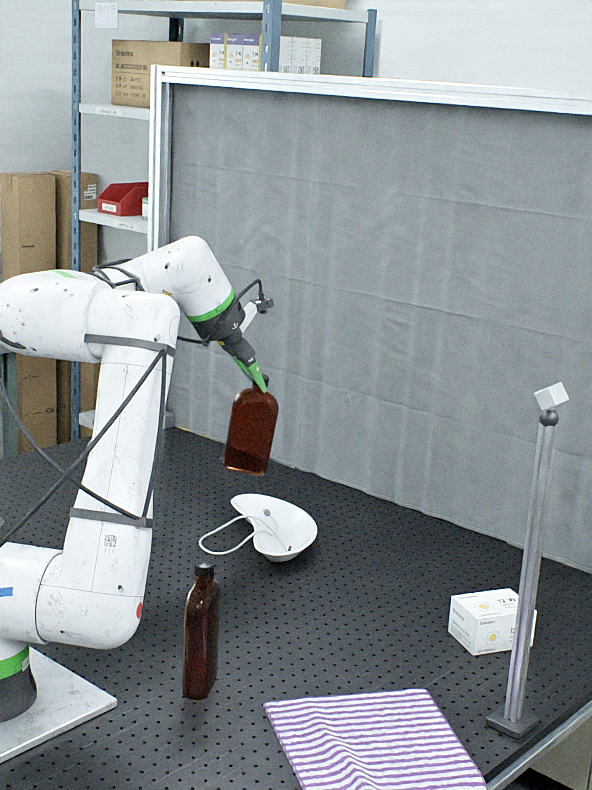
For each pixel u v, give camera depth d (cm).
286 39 316.7
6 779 155.2
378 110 245.4
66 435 442.0
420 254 244.3
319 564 227.0
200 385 297.6
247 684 182.0
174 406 305.8
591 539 228.5
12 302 166.6
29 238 410.0
